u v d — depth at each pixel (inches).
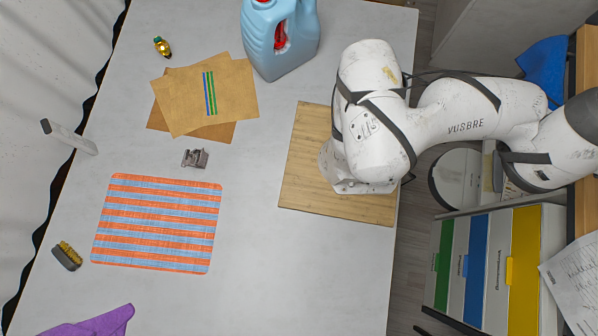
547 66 34.38
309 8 31.84
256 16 28.09
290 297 31.59
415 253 61.27
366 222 32.83
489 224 43.73
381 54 20.43
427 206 63.54
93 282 31.70
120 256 32.26
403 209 63.32
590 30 33.53
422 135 19.63
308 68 37.88
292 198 33.29
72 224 33.05
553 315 32.01
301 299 31.56
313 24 32.99
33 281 31.66
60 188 45.30
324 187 33.63
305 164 34.22
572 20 52.58
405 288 59.69
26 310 31.02
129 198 33.71
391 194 33.54
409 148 19.22
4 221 28.81
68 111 33.76
